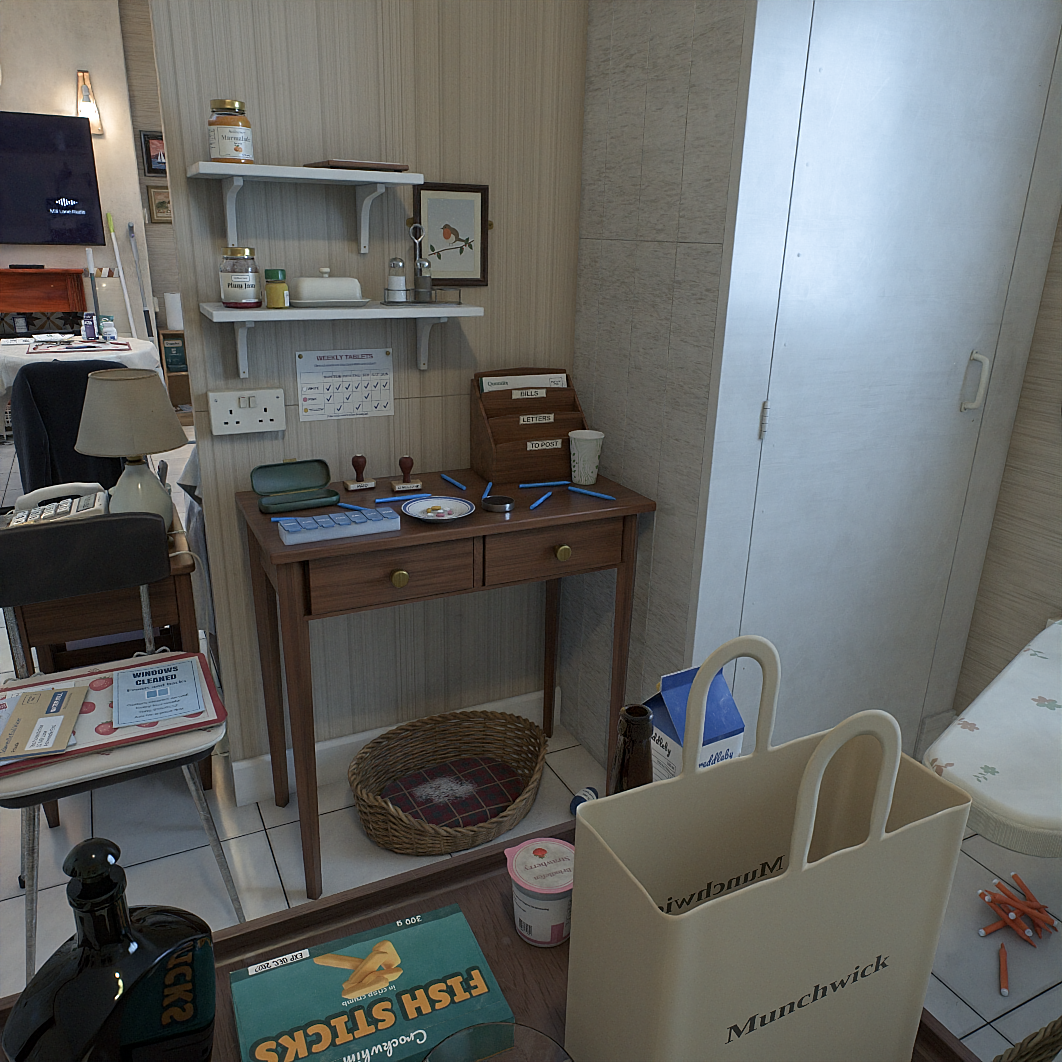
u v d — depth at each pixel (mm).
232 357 1734
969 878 1869
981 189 1755
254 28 1574
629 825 567
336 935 745
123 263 5198
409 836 1847
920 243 1726
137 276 5253
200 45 1545
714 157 1539
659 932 462
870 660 2074
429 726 2138
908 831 533
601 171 1873
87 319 3930
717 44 1495
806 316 1651
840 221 1617
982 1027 1517
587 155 1915
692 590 1768
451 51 1741
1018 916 1752
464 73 1765
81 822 1969
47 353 3600
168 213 5604
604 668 2146
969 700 2249
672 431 1760
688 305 1660
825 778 648
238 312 1531
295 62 1621
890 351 1782
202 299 1676
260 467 1713
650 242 1745
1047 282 1927
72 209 4915
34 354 3565
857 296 1694
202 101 1573
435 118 1767
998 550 2119
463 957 681
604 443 2007
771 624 1877
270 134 1640
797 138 1519
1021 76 1708
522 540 1710
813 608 1922
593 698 2219
